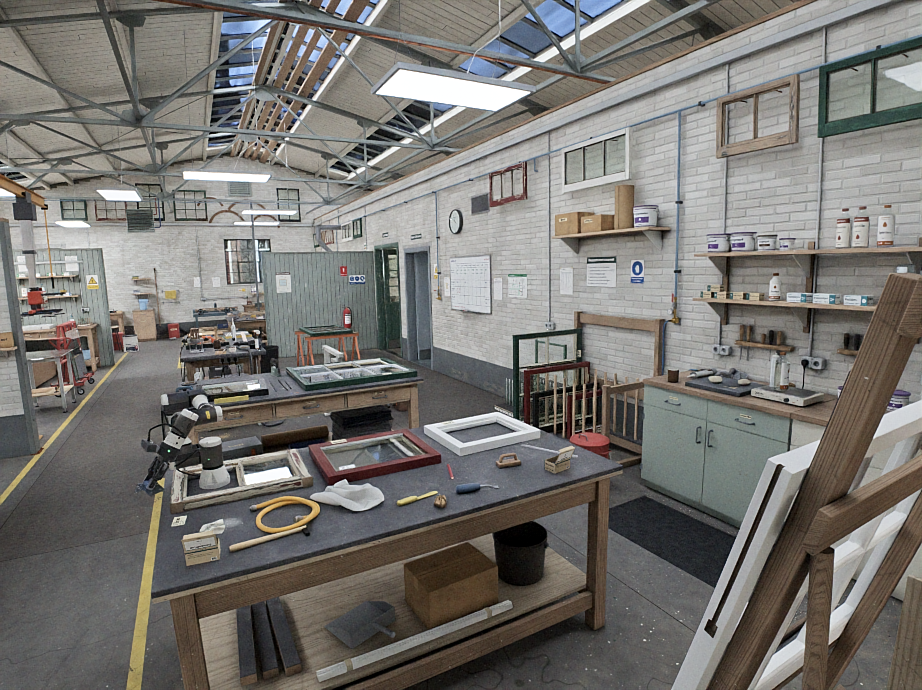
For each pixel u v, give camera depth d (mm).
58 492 4077
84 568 2981
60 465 4685
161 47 6998
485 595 2269
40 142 9463
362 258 11205
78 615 2545
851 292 3097
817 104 3155
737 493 3249
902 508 1365
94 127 9519
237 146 13758
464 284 7630
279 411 3796
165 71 7862
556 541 3249
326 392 3908
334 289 10989
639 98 4437
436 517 1867
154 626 2478
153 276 14285
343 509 1944
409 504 1977
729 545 3097
